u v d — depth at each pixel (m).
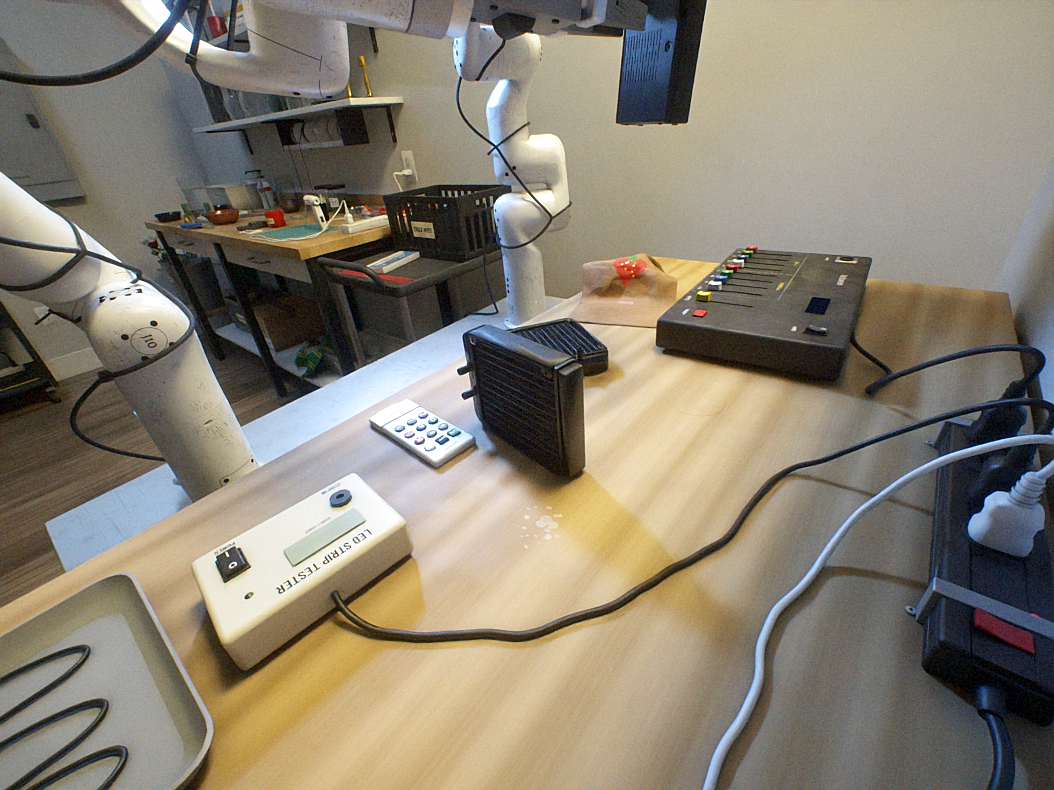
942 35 0.832
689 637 0.289
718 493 0.394
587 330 0.655
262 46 0.348
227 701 0.279
